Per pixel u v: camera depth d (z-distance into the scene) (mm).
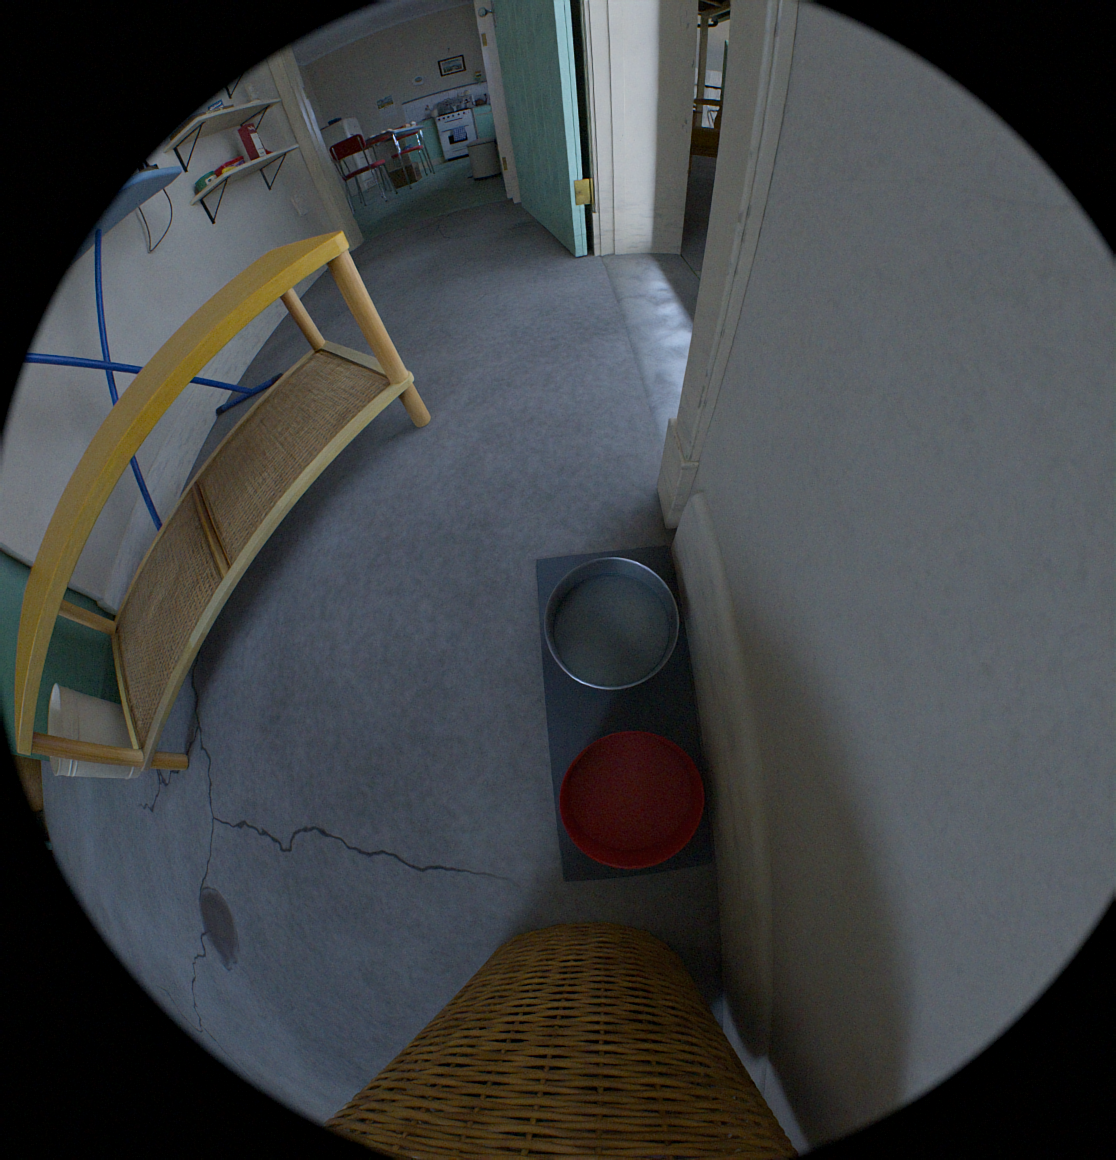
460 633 517
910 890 96
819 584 204
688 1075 95
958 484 92
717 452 353
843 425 156
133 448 202
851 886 143
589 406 668
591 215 845
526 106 620
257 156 415
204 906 292
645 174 686
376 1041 235
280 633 525
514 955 284
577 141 576
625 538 561
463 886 381
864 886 132
